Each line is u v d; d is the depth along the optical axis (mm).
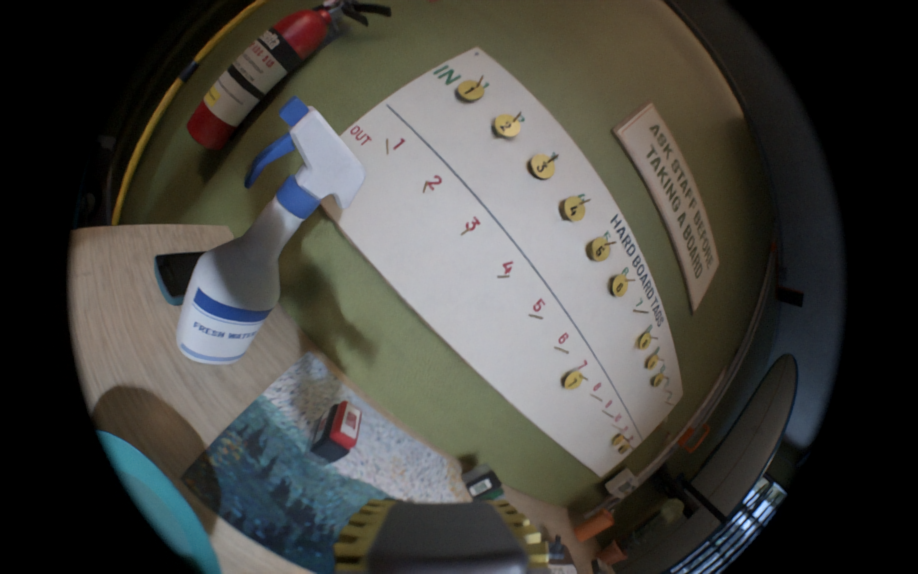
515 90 283
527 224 320
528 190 312
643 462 511
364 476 209
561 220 323
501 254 323
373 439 277
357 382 350
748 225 412
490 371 352
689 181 343
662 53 281
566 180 314
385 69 270
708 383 493
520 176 308
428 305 325
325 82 262
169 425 58
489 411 382
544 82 296
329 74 259
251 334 168
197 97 195
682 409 485
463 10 251
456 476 338
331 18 187
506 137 296
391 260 311
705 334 436
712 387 500
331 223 307
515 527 57
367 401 336
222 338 136
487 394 375
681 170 336
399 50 264
